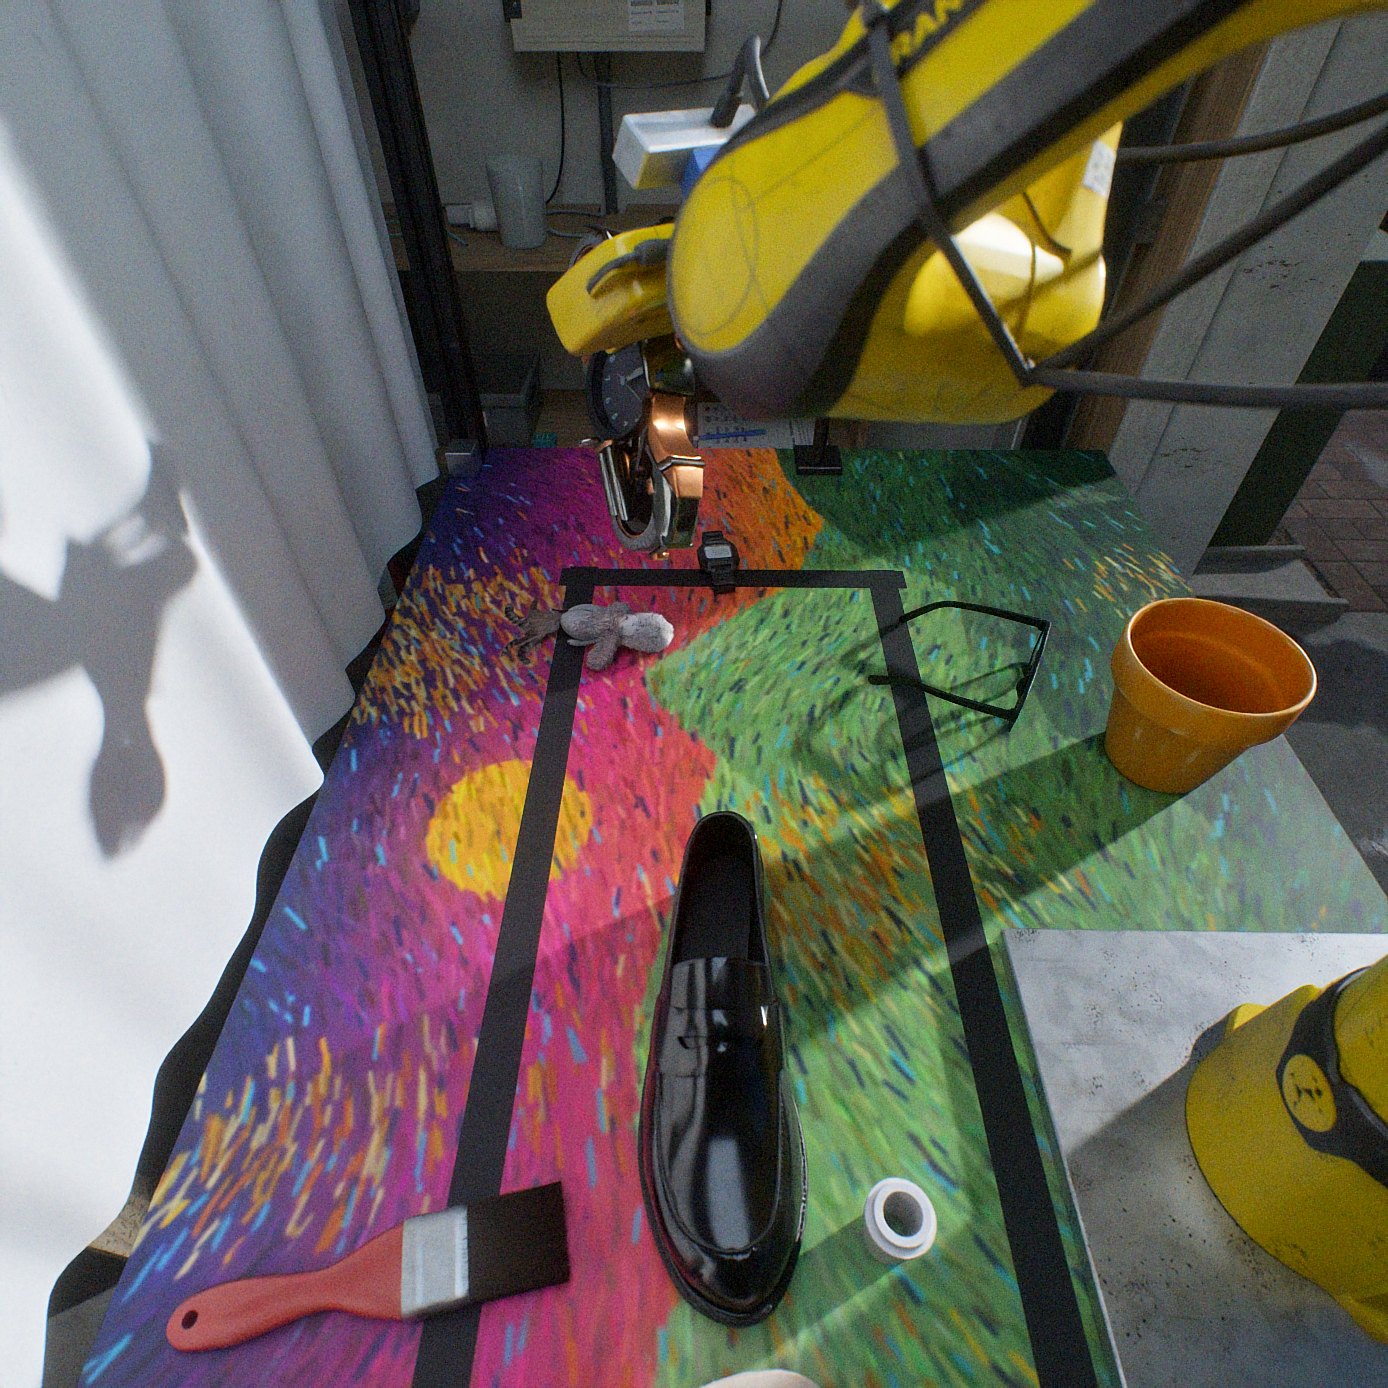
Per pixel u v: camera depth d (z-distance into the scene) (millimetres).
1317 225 1018
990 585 936
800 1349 464
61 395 459
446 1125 546
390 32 796
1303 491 2419
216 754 628
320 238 761
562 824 712
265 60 665
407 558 2151
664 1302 480
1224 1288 469
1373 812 1625
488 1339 468
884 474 1100
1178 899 659
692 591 932
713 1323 473
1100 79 197
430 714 803
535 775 750
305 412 720
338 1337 469
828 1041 583
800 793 734
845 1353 463
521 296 1669
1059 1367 458
